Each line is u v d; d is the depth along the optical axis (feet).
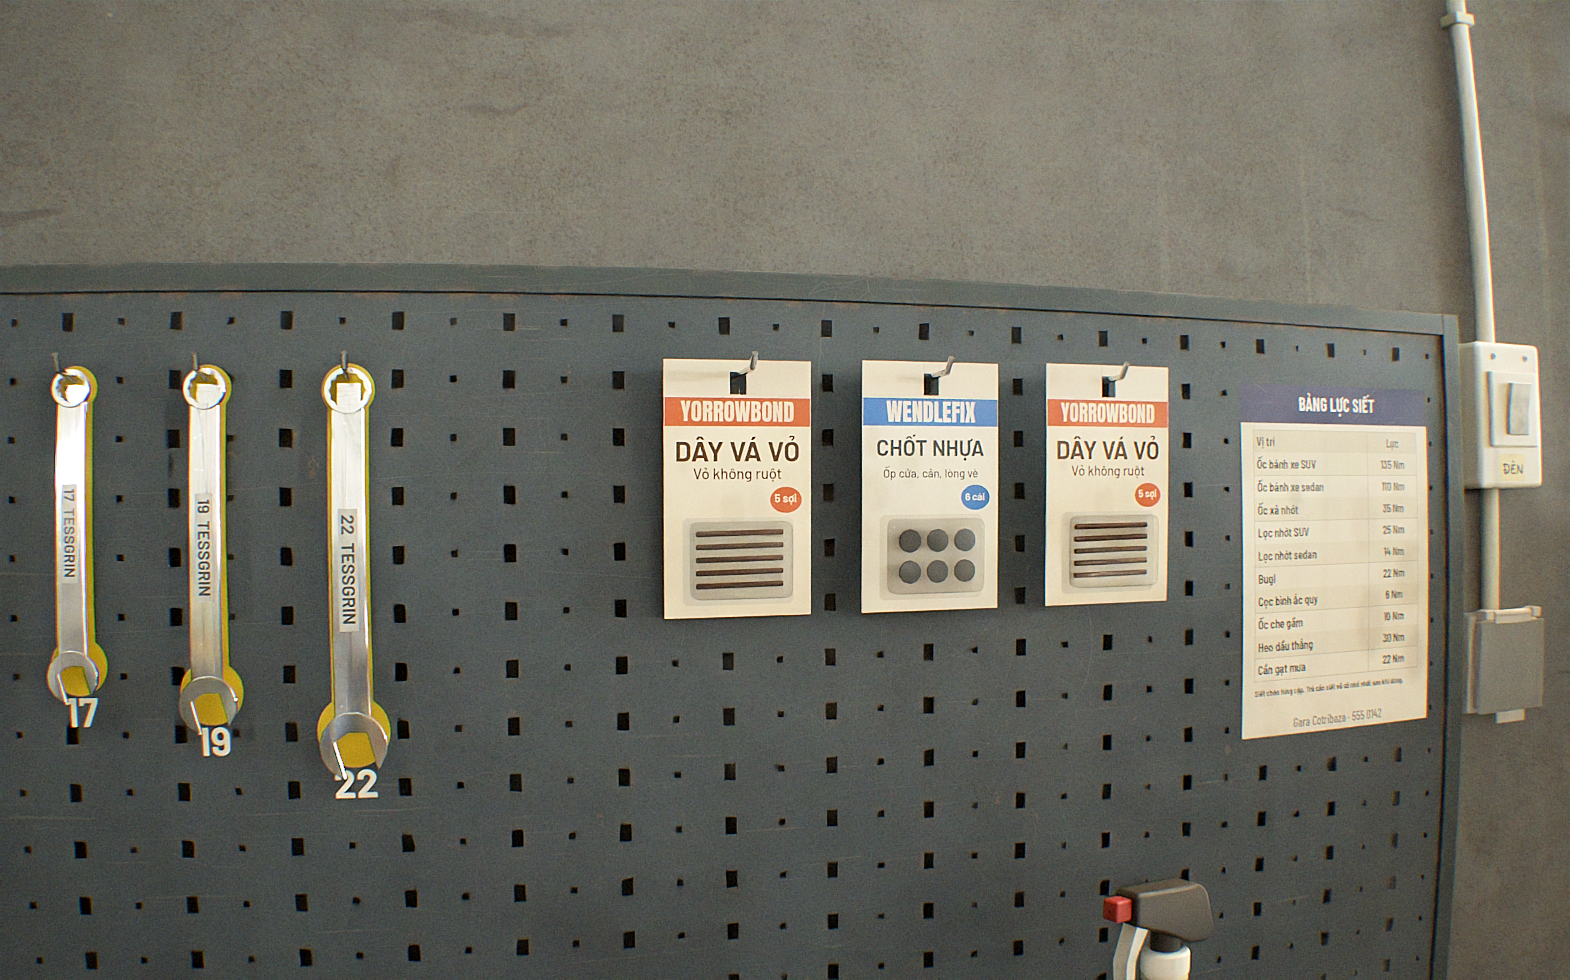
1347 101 3.869
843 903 3.162
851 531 3.179
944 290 3.240
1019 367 3.308
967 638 3.259
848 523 3.177
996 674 3.279
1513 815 4.035
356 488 2.803
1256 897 3.496
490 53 3.152
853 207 3.407
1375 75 3.906
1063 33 3.589
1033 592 3.310
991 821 3.272
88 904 2.855
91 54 2.879
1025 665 3.302
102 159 2.889
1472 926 3.985
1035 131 3.558
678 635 3.060
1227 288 3.722
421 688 2.897
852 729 3.174
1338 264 3.840
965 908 3.251
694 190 3.292
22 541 2.653
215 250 2.967
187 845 2.928
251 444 2.800
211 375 2.748
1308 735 3.546
